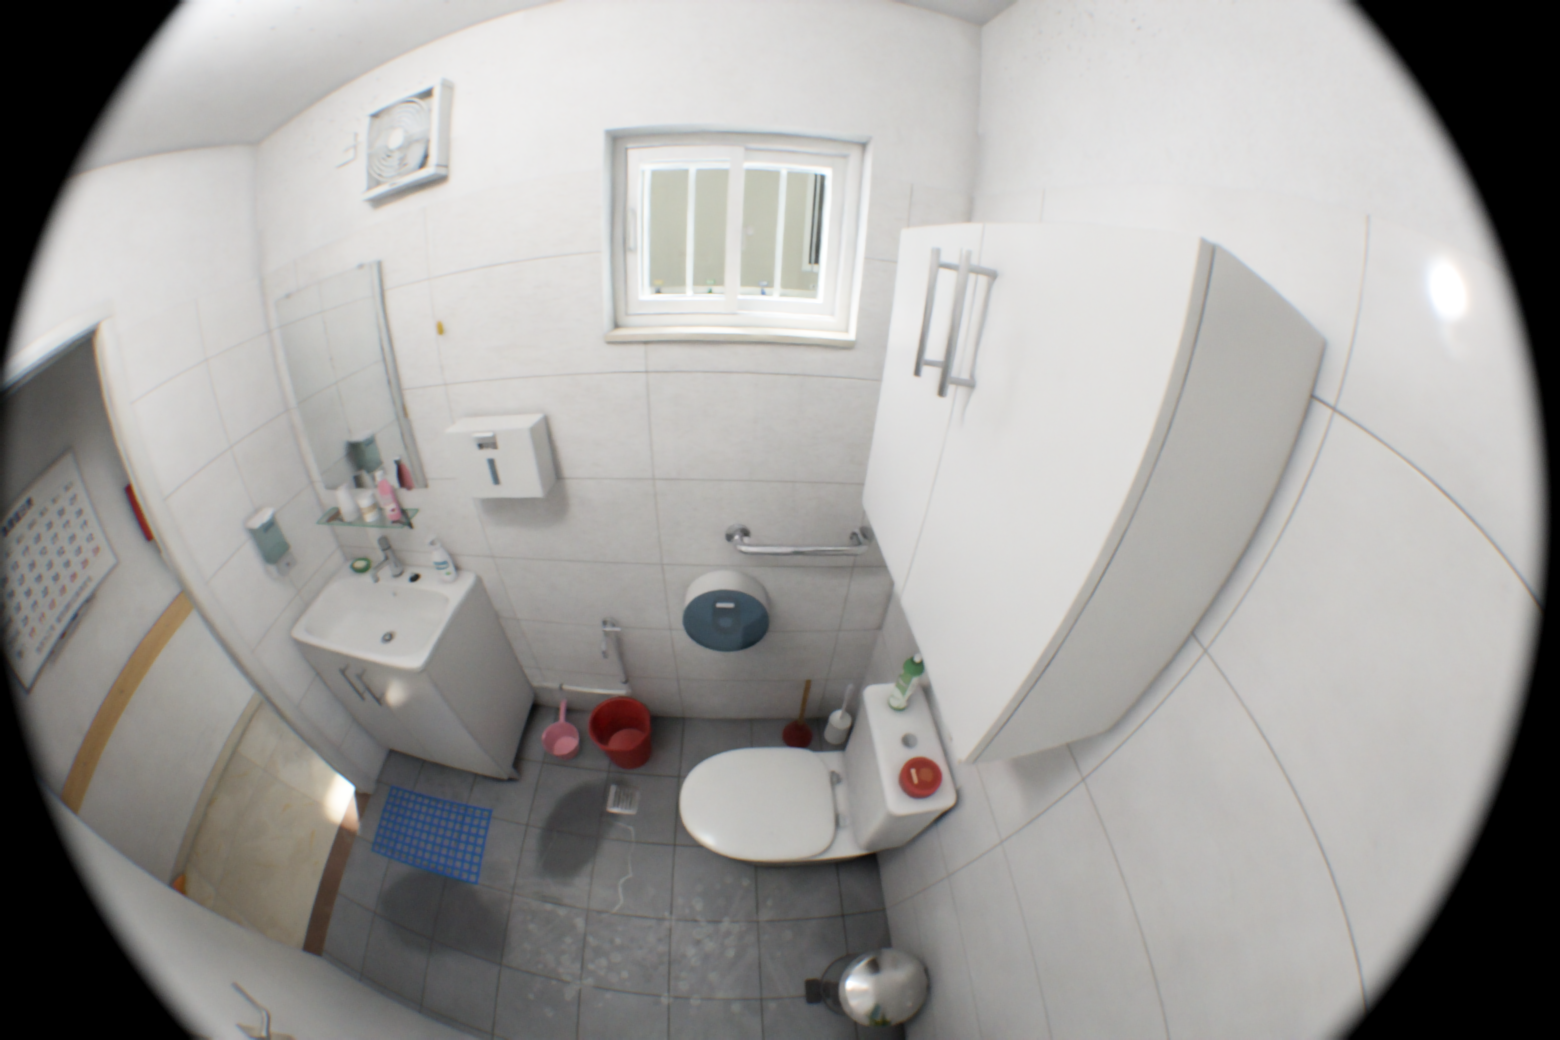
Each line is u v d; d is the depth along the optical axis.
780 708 1.825
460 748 1.235
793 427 1.130
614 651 1.540
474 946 0.824
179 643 0.755
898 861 1.132
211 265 0.428
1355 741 0.105
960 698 0.468
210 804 0.631
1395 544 0.101
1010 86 0.546
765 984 0.909
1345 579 0.157
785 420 1.119
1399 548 0.096
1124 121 0.328
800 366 1.043
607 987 0.833
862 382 1.070
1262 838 0.170
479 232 0.787
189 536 0.519
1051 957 0.394
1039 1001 0.358
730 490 1.224
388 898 0.840
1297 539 0.219
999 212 0.718
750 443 1.149
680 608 1.462
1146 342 0.211
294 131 0.434
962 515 0.496
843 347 1.019
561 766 1.556
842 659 1.654
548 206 0.782
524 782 1.457
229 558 0.687
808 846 1.020
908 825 0.894
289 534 0.977
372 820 1.086
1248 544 0.284
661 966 0.935
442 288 0.846
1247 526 0.270
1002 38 0.496
